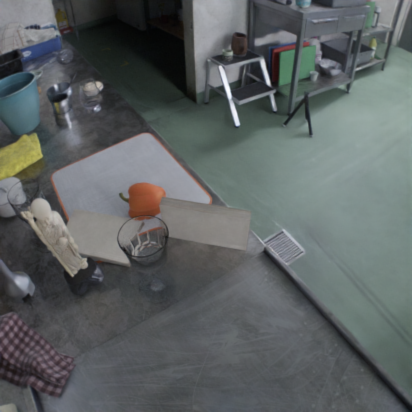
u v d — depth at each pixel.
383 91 3.052
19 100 0.906
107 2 4.424
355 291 1.597
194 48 2.415
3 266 0.554
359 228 1.874
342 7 2.190
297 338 0.560
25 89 0.904
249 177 2.175
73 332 0.572
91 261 0.637
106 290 0.635
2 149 0.919
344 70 2.986
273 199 2.042
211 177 2.179
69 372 0.509
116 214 0.764
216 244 0.703
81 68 1.338
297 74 2.377
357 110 2.762
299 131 2.520
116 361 0.535
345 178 2.163
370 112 2.750
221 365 0.532
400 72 3.435
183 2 2.228
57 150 0.941
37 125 1.043
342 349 0.538
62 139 0.978
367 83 3.152
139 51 3.675
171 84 3.052
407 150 2.387
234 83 2.881
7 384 0.492
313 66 2.755
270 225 1.907
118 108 1.083
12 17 1.534
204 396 0.494
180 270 0.667
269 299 0.616
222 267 0.671
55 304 0.610
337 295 1.589
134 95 2.933
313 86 2.693
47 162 0.905
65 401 0.478
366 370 0.505
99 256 0.667
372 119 2.671
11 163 0.856
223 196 2.065
